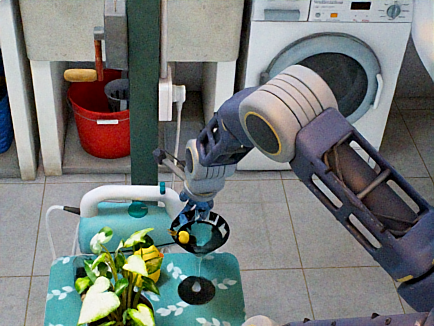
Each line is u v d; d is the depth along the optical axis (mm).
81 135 3008
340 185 857
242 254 2719
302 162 888
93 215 1480
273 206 2932
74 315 1363
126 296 1273
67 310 1371
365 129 2979
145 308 1165
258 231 2817
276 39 2661
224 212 2888
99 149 2998
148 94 1462
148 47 1391
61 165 2980
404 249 834
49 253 2666
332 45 2648
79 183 2970
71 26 2509
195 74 3412
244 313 1391
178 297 1411
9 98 2697
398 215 860
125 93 3057
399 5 2607
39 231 2749
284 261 2704
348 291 2610
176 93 1487
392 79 2826
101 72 1452
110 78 3110
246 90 1009
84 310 1131
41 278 2573
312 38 2655
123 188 1456
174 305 1395
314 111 886
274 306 2537
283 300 2560
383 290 2623
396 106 3535
